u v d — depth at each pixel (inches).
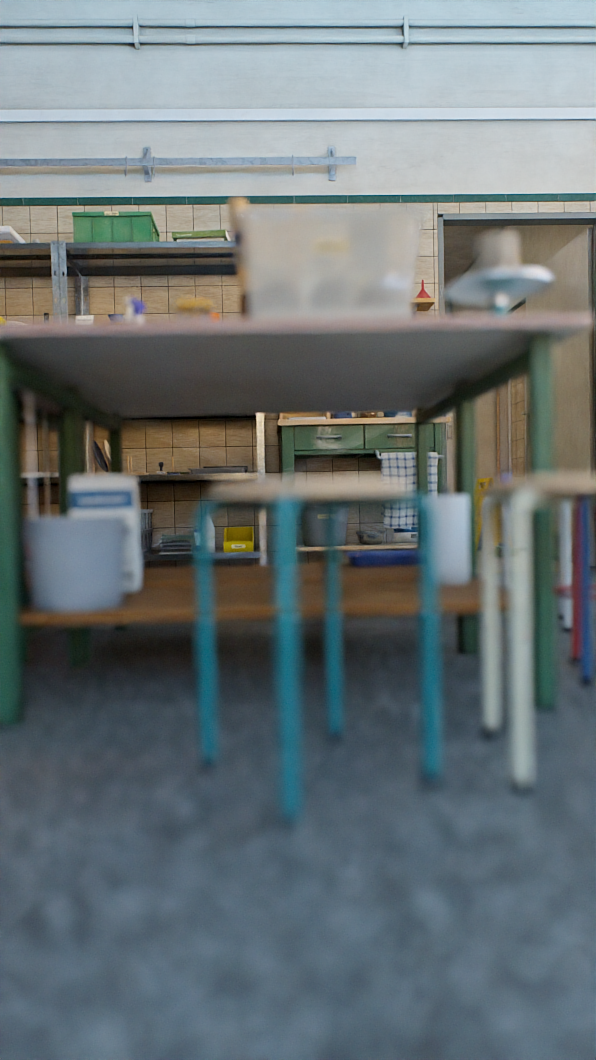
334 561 50.27
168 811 39.71
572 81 161.15
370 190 160.34
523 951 26.72
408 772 44.62
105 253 147.13
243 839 36.18
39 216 157.99
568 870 32.45
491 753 47.63
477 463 252.60
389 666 73.48
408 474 143.31
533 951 26.71
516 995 24.36
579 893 30.55
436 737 42.23
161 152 158.46
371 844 35.34
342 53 159.16
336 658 50.50
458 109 159.48
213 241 141.81
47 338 54.41
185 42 156.31
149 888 31.73
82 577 57.53
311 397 87.72
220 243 141.88
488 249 58.67
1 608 55.20
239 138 158.96
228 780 43.99
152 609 58.75
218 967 26.20
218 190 159.17
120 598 60.77
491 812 38.65
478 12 159.93
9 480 55.35
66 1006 24.32
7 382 55.43
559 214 162.01
